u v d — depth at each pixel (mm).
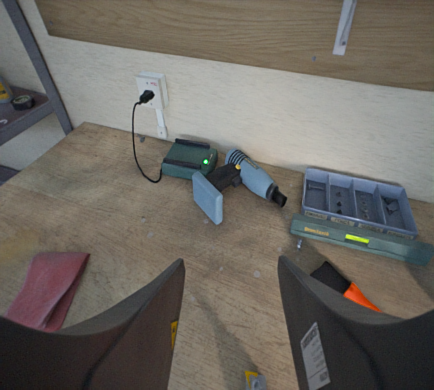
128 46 672
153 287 100
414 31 466
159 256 547
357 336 62
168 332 113
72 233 587
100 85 799
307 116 636
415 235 547
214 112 718
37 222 608
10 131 752
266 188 619
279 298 487
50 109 854
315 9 495
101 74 773
